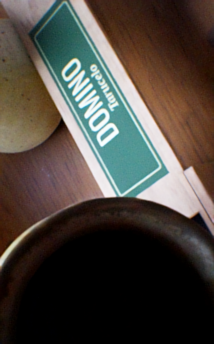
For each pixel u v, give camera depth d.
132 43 0.300
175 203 0.240
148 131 0.245
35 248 0.111
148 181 0.248
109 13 0.308
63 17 0.271
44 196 0.361
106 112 0.259
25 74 0.290
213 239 0.112
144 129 0.246
